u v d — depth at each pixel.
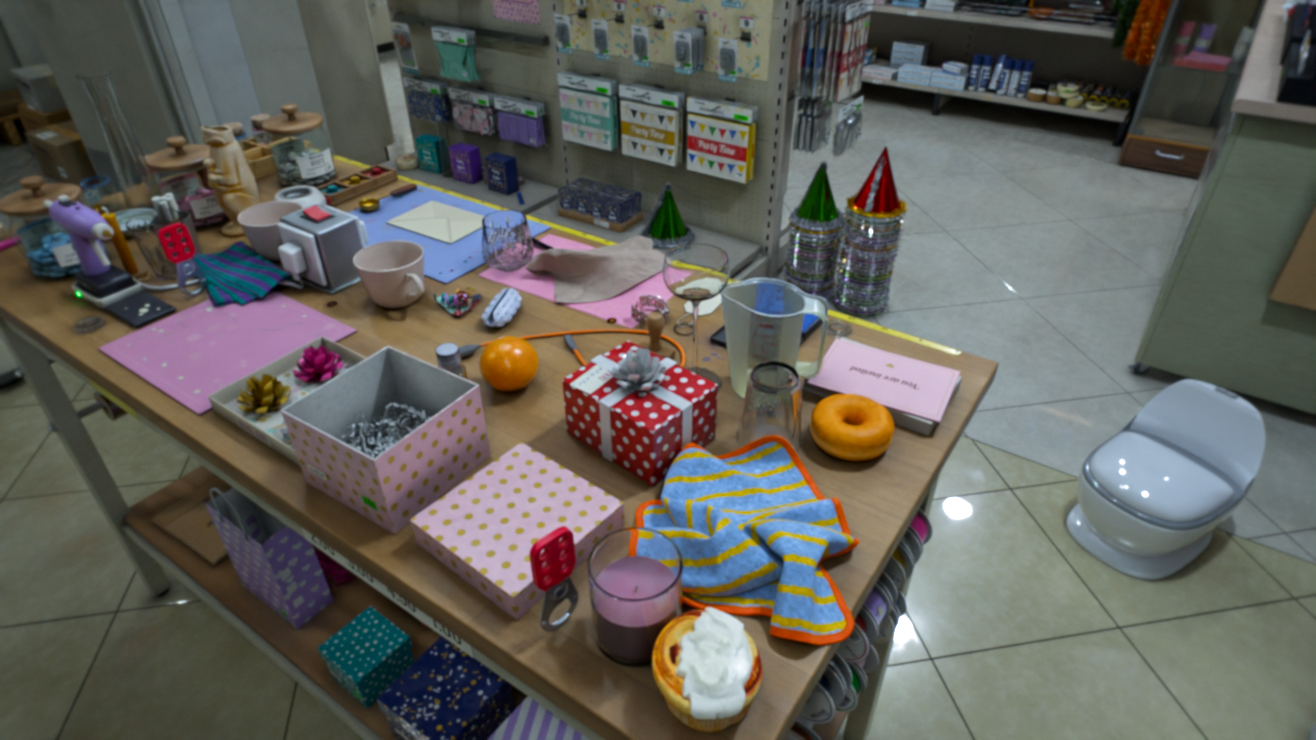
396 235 1.370
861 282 2.768
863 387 0.960
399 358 0.899
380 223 1.411
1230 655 1.692
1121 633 1.740
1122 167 4.025
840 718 1.308
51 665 1.702
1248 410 1.802
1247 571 1.878
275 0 3.299
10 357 2.545
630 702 0.645
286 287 1.228
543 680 0.666
